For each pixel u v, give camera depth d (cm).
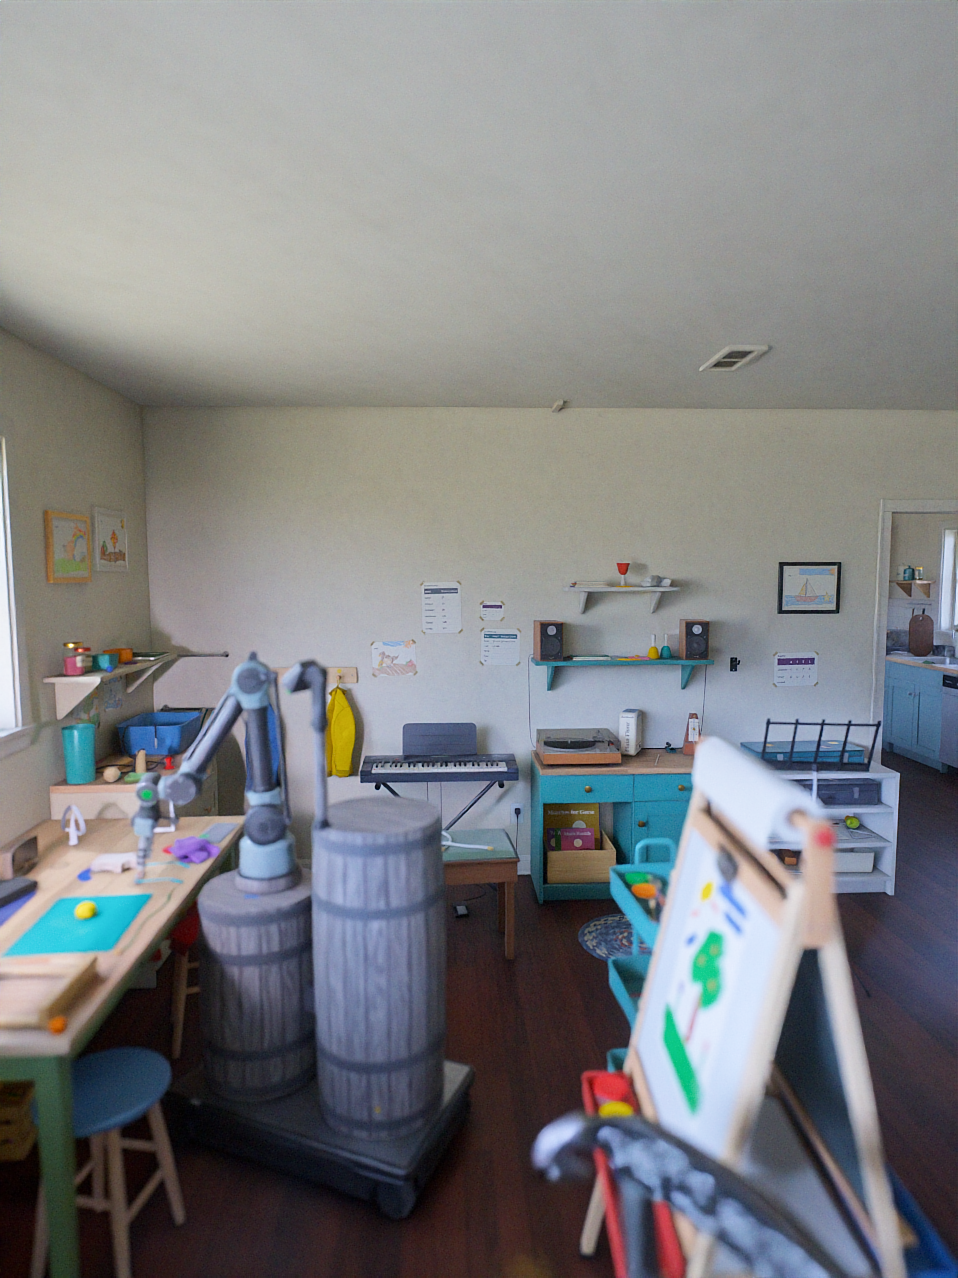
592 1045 279.5
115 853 268.2
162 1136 198.2
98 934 207.2
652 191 181.2
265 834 234.9
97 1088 189.3
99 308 259.5
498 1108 246.7
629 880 234.3
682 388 375.0
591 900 403.2
